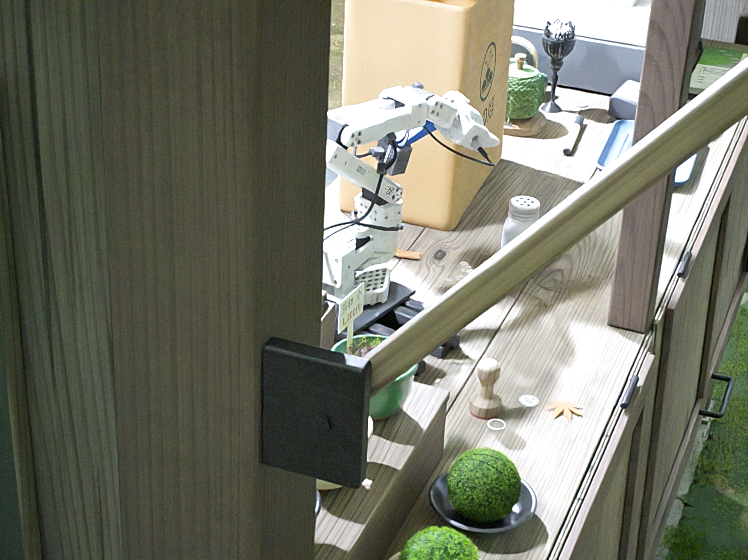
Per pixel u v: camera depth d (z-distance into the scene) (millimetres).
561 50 2392
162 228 603
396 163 1870
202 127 574
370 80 2008
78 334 652
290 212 612
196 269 606
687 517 2906
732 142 2384
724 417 3180
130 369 643
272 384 620
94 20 577
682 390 2292
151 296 621
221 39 554
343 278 1778
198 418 641
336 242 1789
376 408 1491
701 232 2111
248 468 644
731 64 2644
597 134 2388
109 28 570
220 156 577
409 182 2059
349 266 1782
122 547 703
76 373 663
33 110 607
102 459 681
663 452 2205
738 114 512
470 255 2019
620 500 1853
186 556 681
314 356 608
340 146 1702
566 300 1925
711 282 2418
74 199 620
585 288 1954
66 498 701
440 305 591
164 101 575
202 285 609
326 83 620
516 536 1509
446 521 1491
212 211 590
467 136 1842
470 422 1679
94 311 643
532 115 2379
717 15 2844
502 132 2257
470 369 1774
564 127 2406
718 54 2685
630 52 2477
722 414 2482
